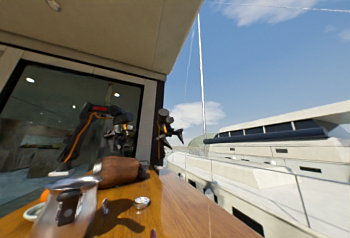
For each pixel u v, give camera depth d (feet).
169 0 2.488
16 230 0.710
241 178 9.391
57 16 2.823
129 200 1.138
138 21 2.890
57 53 3.636
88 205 0.658
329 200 6.452
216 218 1.176
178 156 28.059
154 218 0.863
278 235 4.754
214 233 0.969
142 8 2.615
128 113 1.952
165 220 0.843
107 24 2.980
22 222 0.783
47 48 3.568
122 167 1.482
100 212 0.923
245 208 6.241
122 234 0.700
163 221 0.831
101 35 3.283
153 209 0.986
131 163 1.597
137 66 4.591
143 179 1.869
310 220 4.563
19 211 0.908
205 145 19.686
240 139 12.881
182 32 3.174
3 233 0.684
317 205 5.827
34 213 0.829
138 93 5.745
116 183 1.443
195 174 11.572
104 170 1.347
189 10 2.660
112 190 1.380
